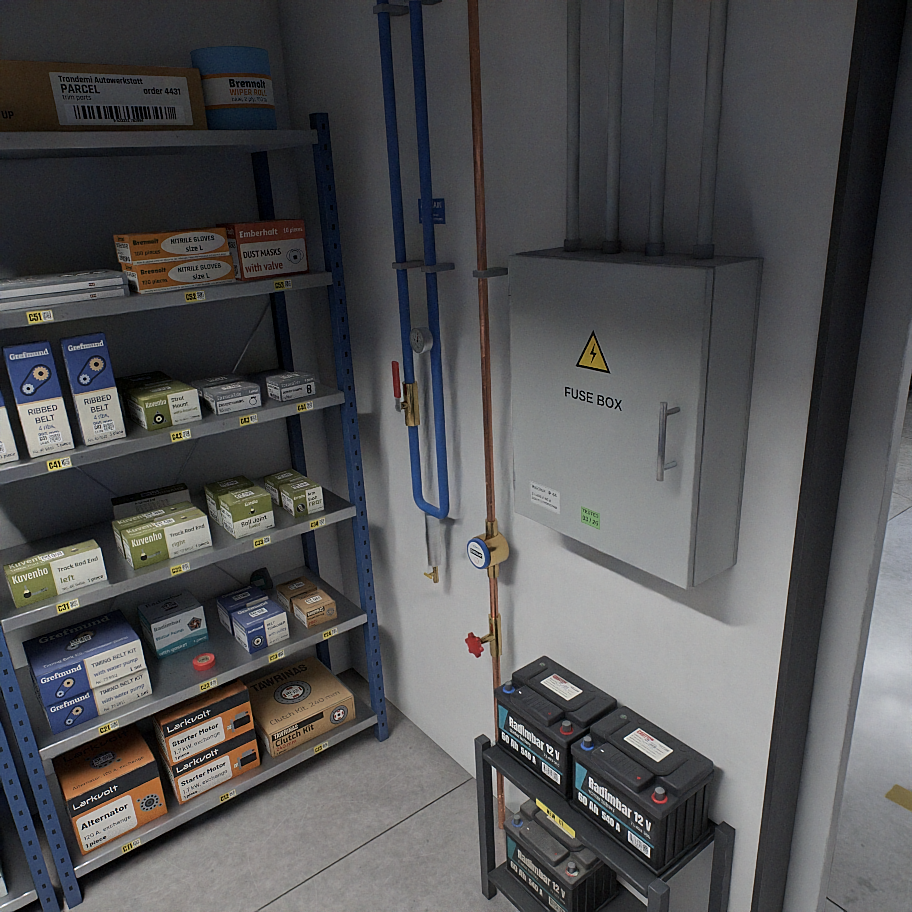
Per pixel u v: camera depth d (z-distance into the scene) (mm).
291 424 2567
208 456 2462
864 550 1335
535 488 1604
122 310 1778
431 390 2099
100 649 2004
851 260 1161
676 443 1277
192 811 2237
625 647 1726
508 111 1603
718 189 1264
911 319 1184
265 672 2803
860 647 1395
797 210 1168
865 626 1385
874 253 1200
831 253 1139
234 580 2631
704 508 1308
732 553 1404
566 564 1820
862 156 1106
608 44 1365
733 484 1346
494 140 1658
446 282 1922
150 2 2045
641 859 1534
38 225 2015
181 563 2024
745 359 1271
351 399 2219
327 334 2509
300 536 2749
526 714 1734
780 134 1160
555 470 1540
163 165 2165
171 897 2095
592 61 1402
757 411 1309
